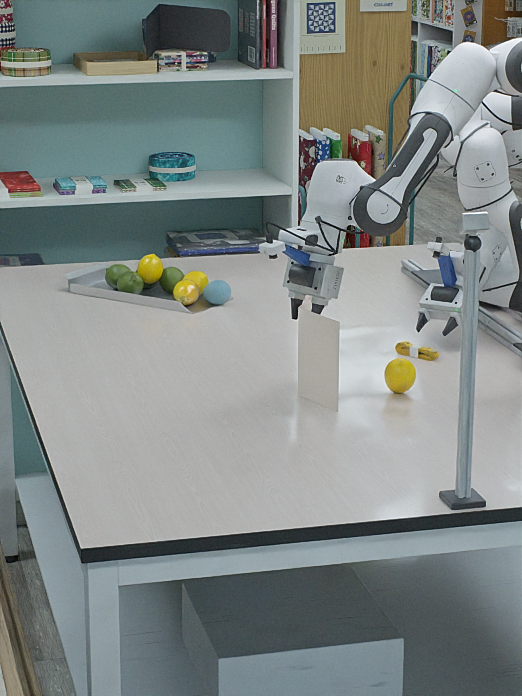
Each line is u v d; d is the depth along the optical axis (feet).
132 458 9.391
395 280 13.441
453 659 11.006
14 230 15.384
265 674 10.185
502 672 10.830
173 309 12.506
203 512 8.610
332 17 23.028
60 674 12.417
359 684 10.369
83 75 14.253
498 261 11.778
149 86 15.333
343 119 23.490
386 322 12.204
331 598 10.912
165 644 11.207
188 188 14.825
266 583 11.137
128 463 9.312
